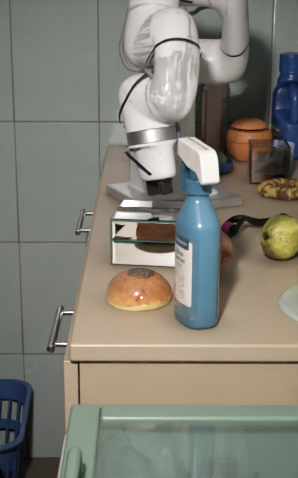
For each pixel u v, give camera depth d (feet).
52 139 7.690
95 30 7.430
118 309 4.299
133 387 4.020
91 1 7.363
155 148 4.821
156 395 4.032
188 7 7.379
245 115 7.637
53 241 7.952
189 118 5.848
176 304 4.153
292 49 7.481
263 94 7.587
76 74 7.533
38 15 7.392
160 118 4.748
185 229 3.978
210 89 7.153
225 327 4.108
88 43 7.460
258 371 4.000
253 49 7.479
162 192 4.887
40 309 8.138
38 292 8.091
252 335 4.027
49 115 7.630
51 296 8.103
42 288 8.080
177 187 5.869
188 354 3.946
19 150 7.716
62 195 7.832
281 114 7.185
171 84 4.664
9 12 7.390
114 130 7.670
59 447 8.541
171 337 4.003
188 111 4.746
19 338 8.218
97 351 3.940
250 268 4.838
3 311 8.141
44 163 7.749
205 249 3.962
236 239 5.299
